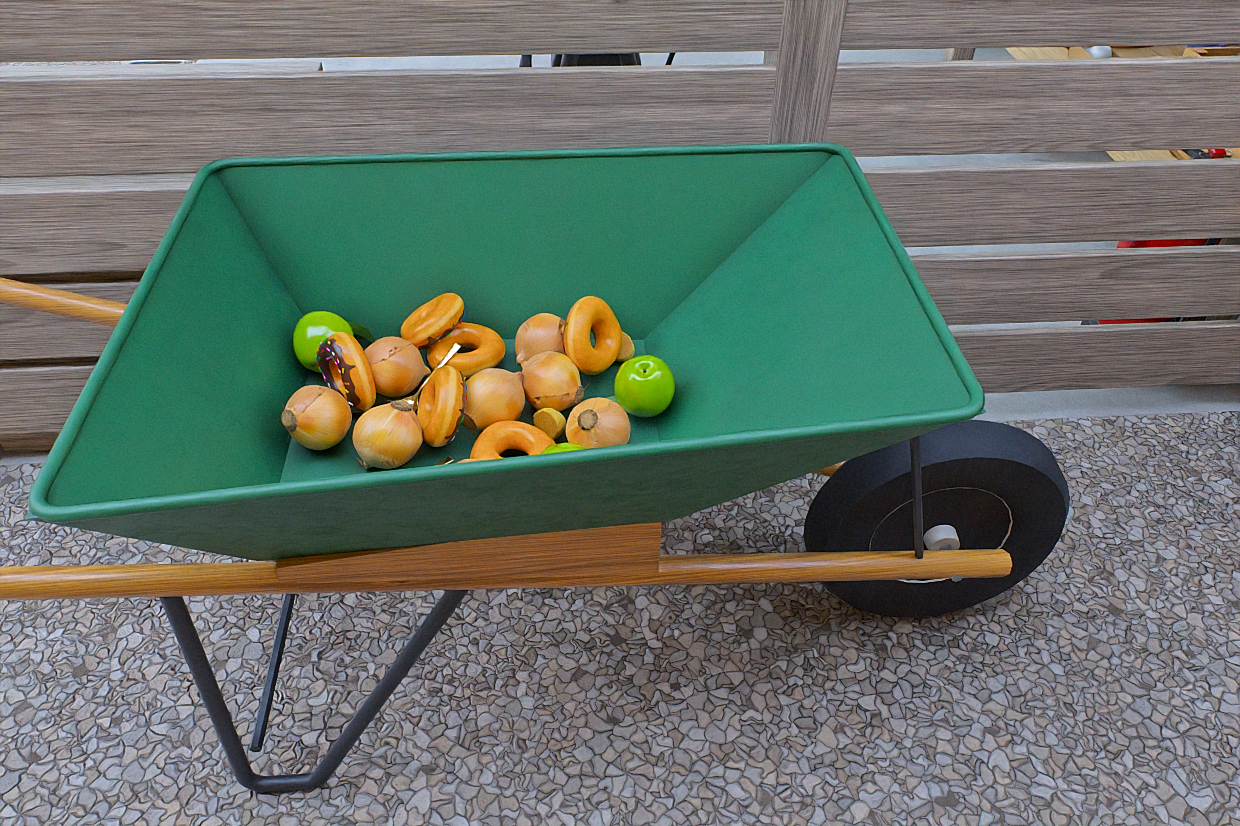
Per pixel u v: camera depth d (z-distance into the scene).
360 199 1.299
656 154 1.288
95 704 1.387
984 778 1.325
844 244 1.168
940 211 1.551
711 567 1.219
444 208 1.303
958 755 1.350
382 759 1.331
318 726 1.366
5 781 1.298
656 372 1.174
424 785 1.304
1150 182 1.547
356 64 3.127
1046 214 1.571
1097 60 1.413
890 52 3.280
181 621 1.071
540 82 1.356
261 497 0.827
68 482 0.865
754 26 1.328
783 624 1.511
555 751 1.344
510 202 1.302
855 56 3.248
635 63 1.655
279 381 1.220
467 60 3.167
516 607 1.527
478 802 1.287
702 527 1.659
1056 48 2.631
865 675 1.444
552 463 0.849
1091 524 1.679
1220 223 1.611
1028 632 1.507
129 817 1.264
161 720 1.369
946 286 1.652
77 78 1.305
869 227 1.154
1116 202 1.567
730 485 1.008
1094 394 1.942
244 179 1.291
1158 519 1.691
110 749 1.335
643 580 1.194
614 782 1.311
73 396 1.656
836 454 0.954
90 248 1.471
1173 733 1.381
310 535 0.981
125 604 1.518
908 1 1.322
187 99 1.331
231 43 1.286
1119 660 1.471
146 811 1.271
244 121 1.359
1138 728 1.386
